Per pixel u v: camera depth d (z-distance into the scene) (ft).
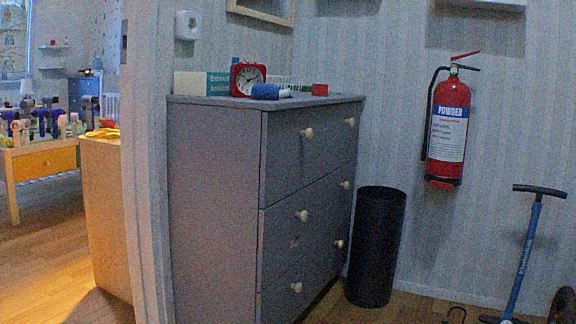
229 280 3.520
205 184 3.455
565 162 4.170
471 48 4.546
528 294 4.605
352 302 5.138
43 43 15.578
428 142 5.027
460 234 4.996
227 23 4.213
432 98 4.906
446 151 4.411
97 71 16.045
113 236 4.672
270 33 5.069
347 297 5.238
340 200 5.049
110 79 15.020
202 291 3.718
